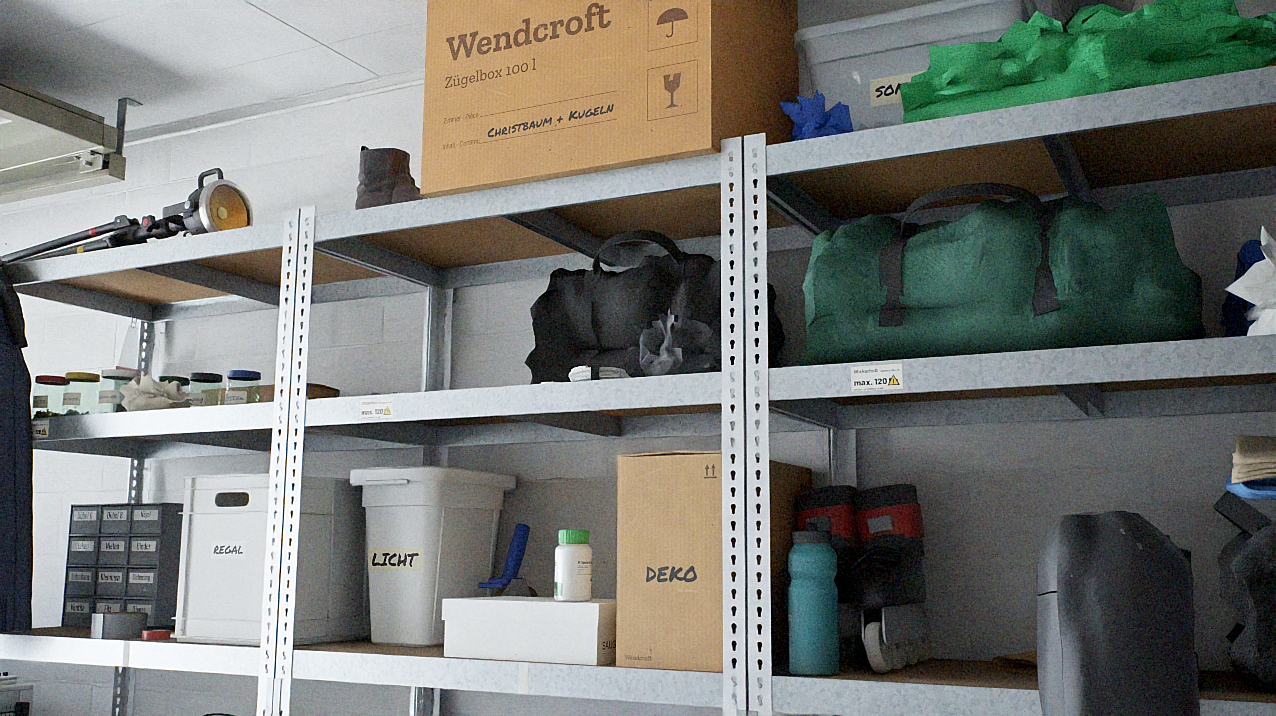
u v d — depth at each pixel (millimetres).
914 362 1696
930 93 1812
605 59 1977
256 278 2744
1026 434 2065
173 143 3158
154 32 2630
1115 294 1658
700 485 1840
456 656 1994
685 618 1819
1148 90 1606
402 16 2543
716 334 1931
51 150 2951
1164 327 1635
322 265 2615
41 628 2679
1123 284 1649
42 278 2592
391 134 2819
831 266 1810
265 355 2898
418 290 2682
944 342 1737
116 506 2762
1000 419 2064
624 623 1864
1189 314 1689
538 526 2480
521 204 2045
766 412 1784
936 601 2092
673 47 1921
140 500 2985
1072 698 1367
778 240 2302
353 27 2598
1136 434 1985
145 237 2571
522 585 2321
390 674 2025
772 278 2323
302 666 2113
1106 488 1996
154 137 3169
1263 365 1495
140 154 3210
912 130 1747
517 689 1909
